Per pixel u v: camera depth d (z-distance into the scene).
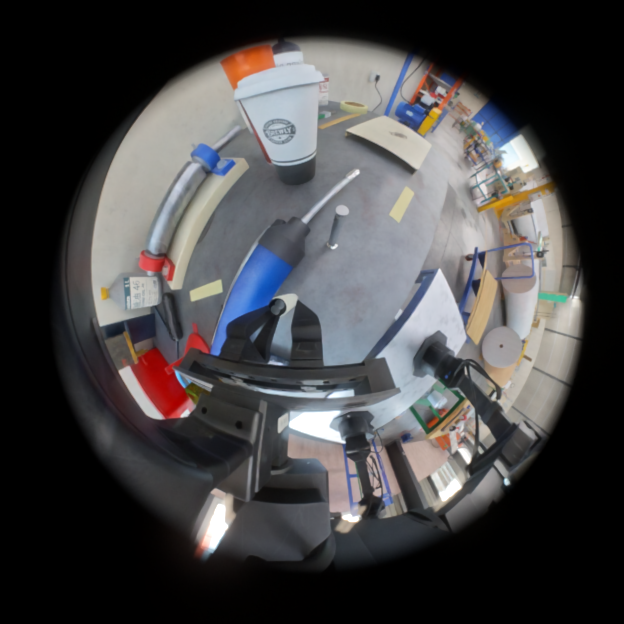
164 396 0.134
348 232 0.161
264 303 0.139
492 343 0.812
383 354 0.315
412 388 0.342
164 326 0.193
